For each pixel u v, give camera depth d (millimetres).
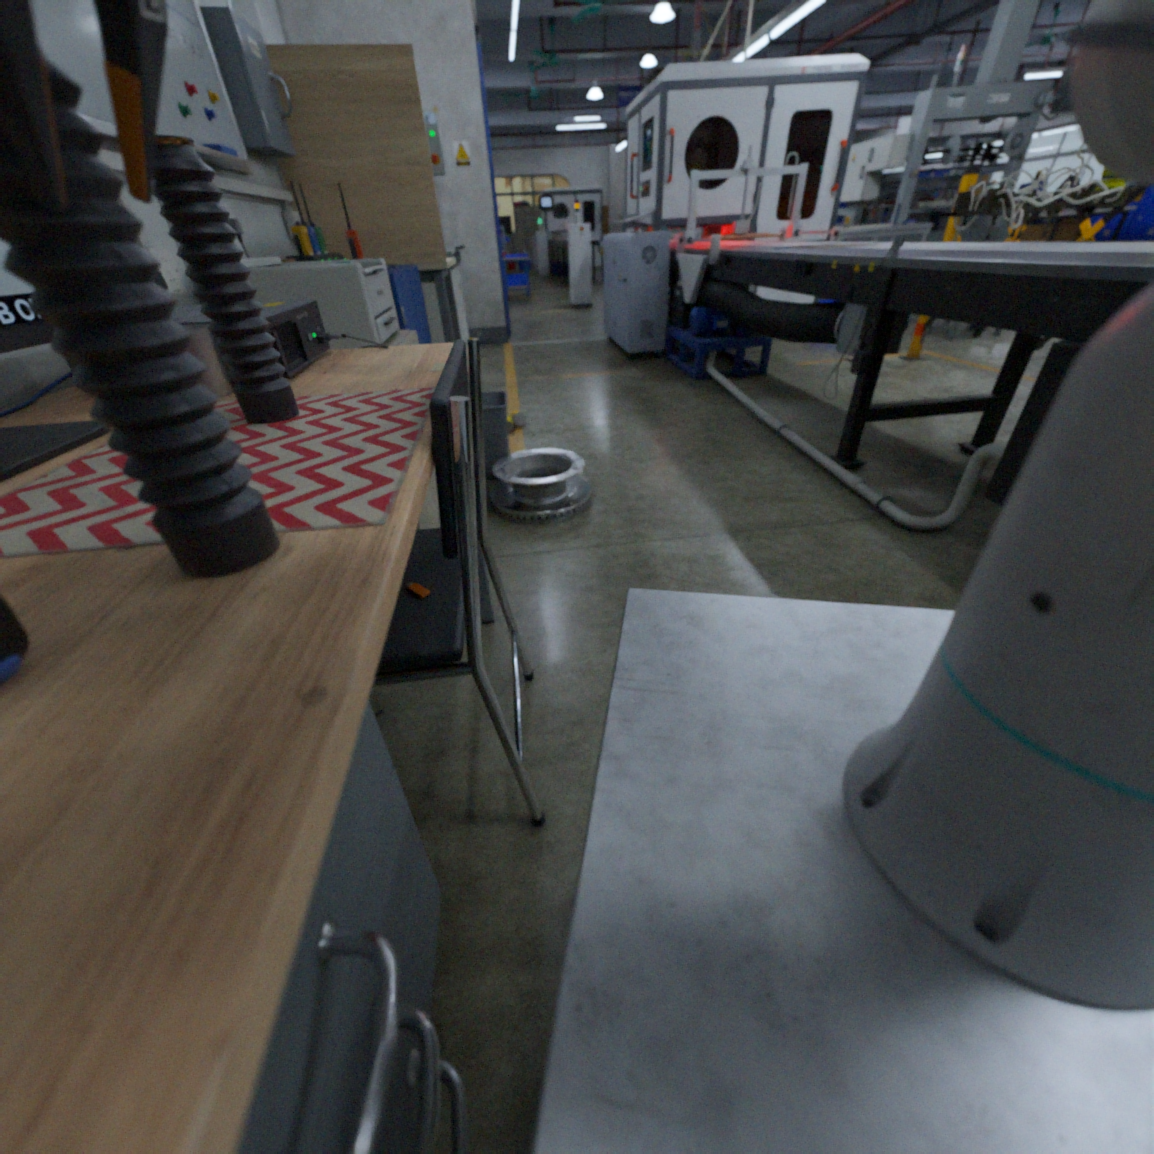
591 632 1456
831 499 2081
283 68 1845
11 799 222
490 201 4870
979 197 1970
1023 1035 233
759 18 8736
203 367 324
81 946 174
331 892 298
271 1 3982
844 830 311
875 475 2253
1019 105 5131
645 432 2882
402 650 737
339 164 1996
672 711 392
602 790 339
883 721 376
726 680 416
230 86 1611
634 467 2463
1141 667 178
